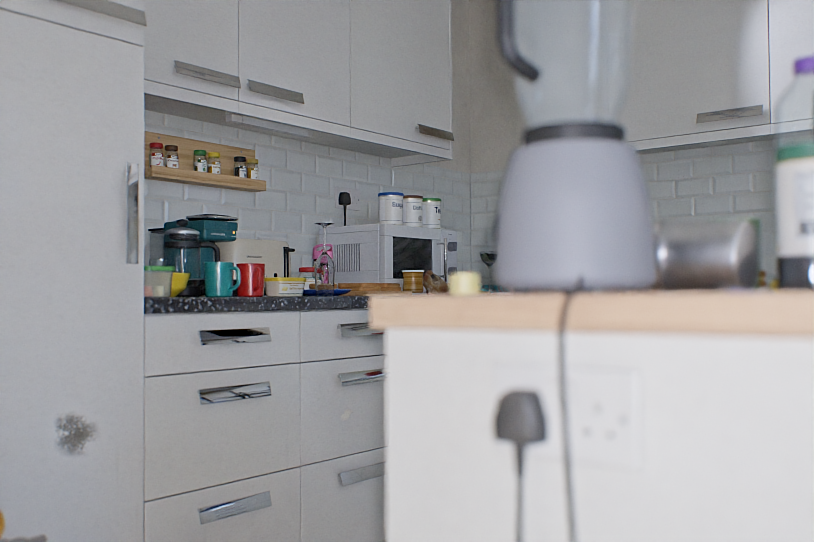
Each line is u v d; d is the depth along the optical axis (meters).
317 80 2.750
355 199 3.340
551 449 0.764
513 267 0.849
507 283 0.861
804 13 2.804
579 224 0.814
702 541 0.689
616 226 0.818
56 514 1.735
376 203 3.460
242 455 2.130
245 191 2.900
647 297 0.719
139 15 1.888
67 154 1.772
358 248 2.998
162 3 2.278
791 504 0.647
